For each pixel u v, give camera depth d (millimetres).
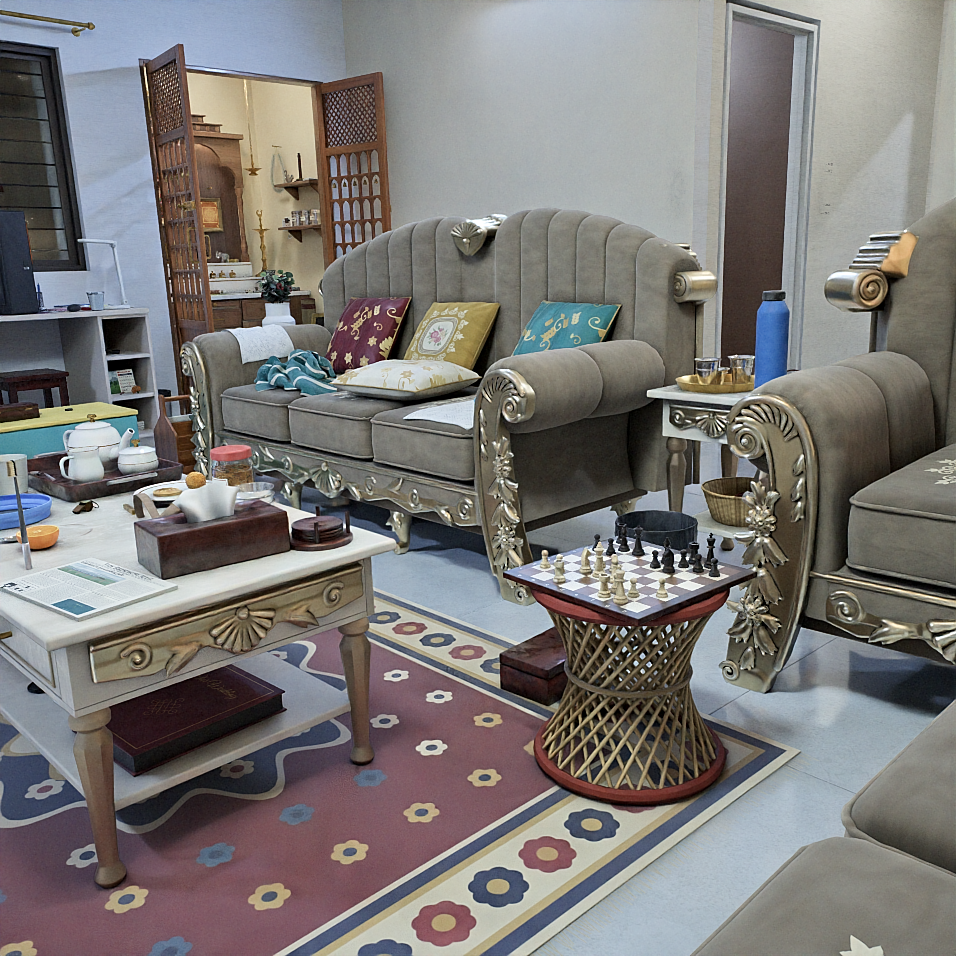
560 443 2822
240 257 7206
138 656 1421
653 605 1553
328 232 6297
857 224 5640
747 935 660
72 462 2119
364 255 4037
